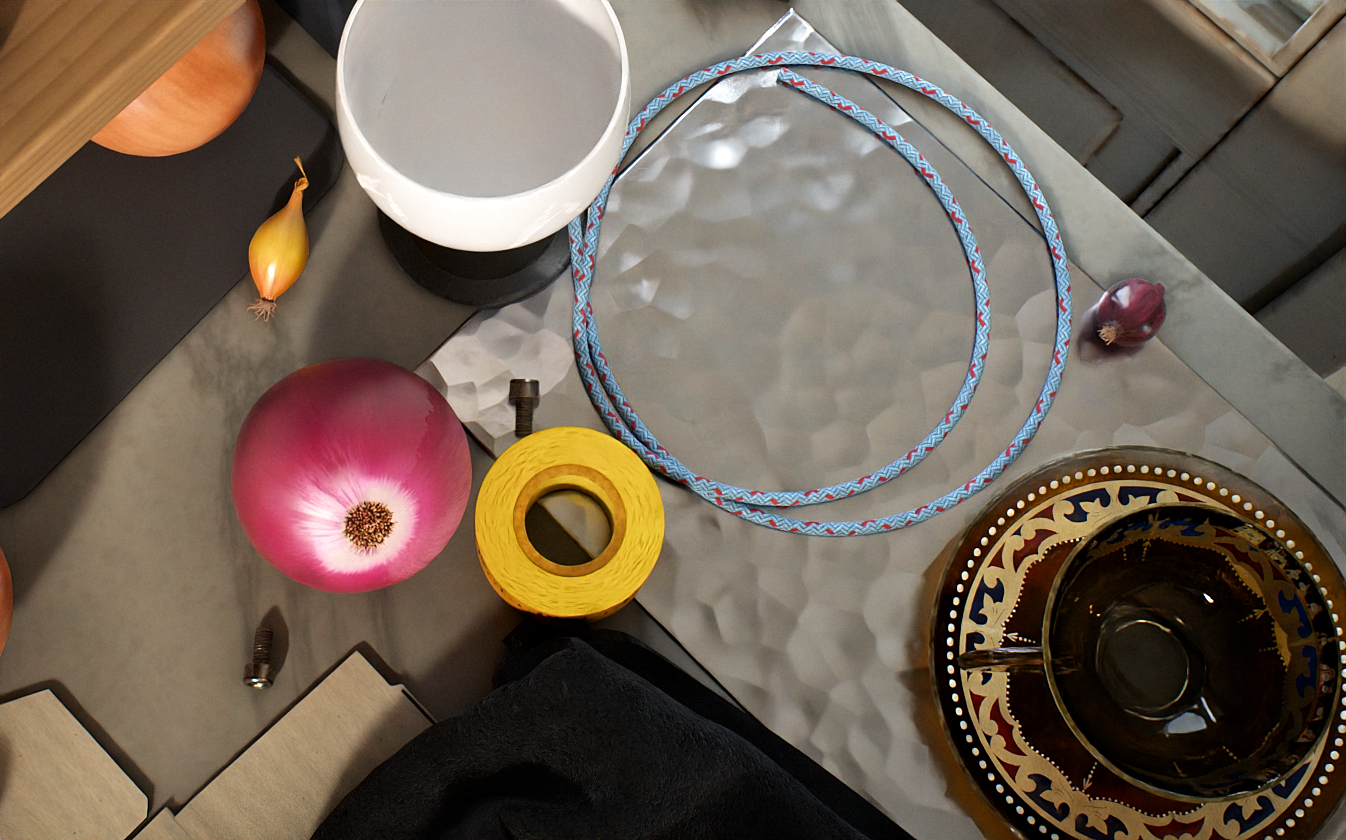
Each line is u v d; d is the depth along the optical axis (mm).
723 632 772
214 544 783
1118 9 927
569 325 806
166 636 773
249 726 764
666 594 777
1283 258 970
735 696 766
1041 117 1068
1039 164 825
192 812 752
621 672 735
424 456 729
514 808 718
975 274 808
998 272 812
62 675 769
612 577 750
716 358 802
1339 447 792
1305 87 860
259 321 807
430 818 741
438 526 735
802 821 737
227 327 807
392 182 678
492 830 716
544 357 803
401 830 738
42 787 755
